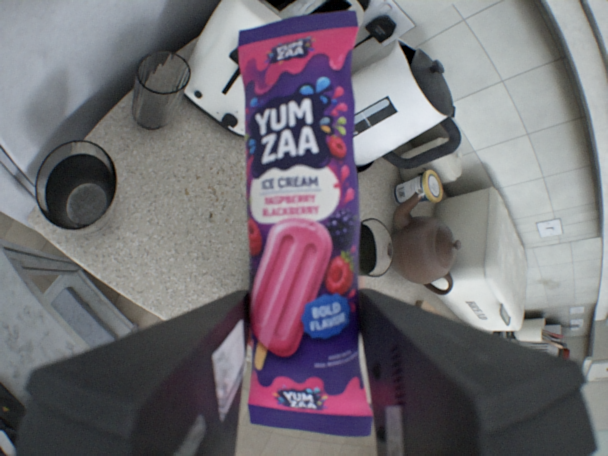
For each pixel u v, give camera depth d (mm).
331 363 97
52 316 276
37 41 129
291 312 99
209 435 52
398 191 601
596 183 450
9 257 251
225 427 65
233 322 87
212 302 93
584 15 104
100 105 356
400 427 54
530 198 627
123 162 315
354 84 408
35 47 132
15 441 124
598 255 607
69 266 660
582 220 562
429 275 493
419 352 50
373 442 1639
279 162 97
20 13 84
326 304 96
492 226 541
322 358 96
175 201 351
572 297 859
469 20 364
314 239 97
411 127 393
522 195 636
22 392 207
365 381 489
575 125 392
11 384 199
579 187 497
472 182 699
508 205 693
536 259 808
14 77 129
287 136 97
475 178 682
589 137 385
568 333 1130
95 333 724
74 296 723
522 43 339
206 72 312
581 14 106
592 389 813
